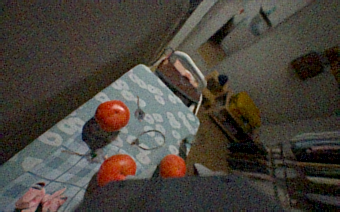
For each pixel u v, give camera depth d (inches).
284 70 57.27
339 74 48.62
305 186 51.50
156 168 5.86
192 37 65.42
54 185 9.02
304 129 66.96
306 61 47.70
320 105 60.85
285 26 46.52
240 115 64.89
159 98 17.88
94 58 10.98
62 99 12.11
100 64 12.83
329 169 36.73
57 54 7.29
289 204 43.15
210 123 79.66
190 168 58.42
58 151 9.70
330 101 57.54
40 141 9.29
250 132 74.39
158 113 16.95
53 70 8.05
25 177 8.28
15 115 8.37
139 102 15.67
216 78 68.69
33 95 8.33
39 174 8.71
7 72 5.67
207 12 50.12
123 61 17.85
